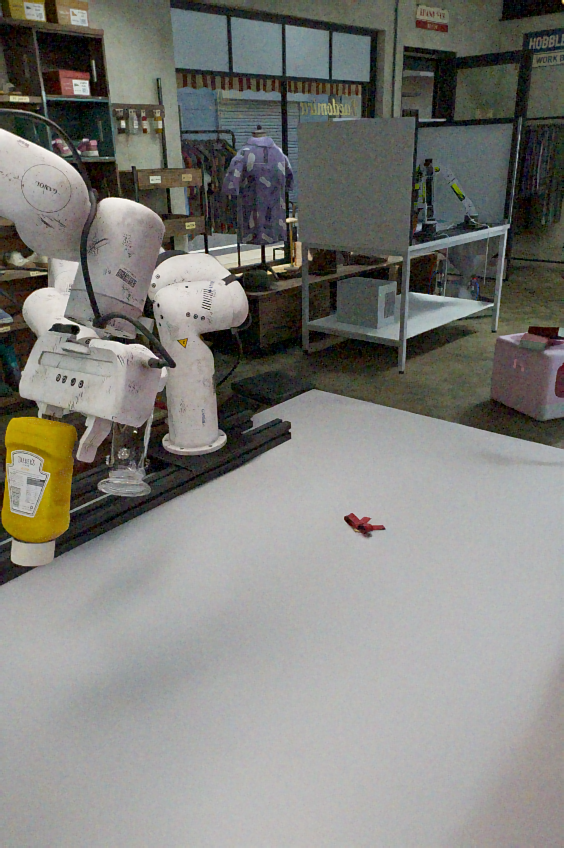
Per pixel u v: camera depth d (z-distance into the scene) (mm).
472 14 7285
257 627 914
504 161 5170
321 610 943
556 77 7524
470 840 636
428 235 4546
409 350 5163
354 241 4566
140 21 4516
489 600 957
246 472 1345
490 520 1156
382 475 1319
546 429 3709
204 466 1274
